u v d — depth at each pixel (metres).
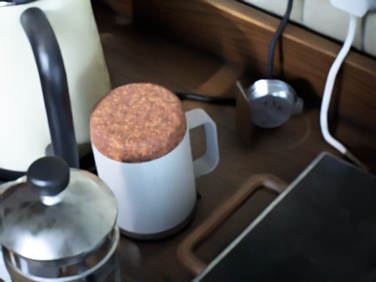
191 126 0.887
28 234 0.695
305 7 1.032
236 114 1.010
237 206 0.885
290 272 0.805
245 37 1.059
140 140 0.834
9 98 0.912
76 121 0.939
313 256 0.816
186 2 1.100
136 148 0.833
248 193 0.894
